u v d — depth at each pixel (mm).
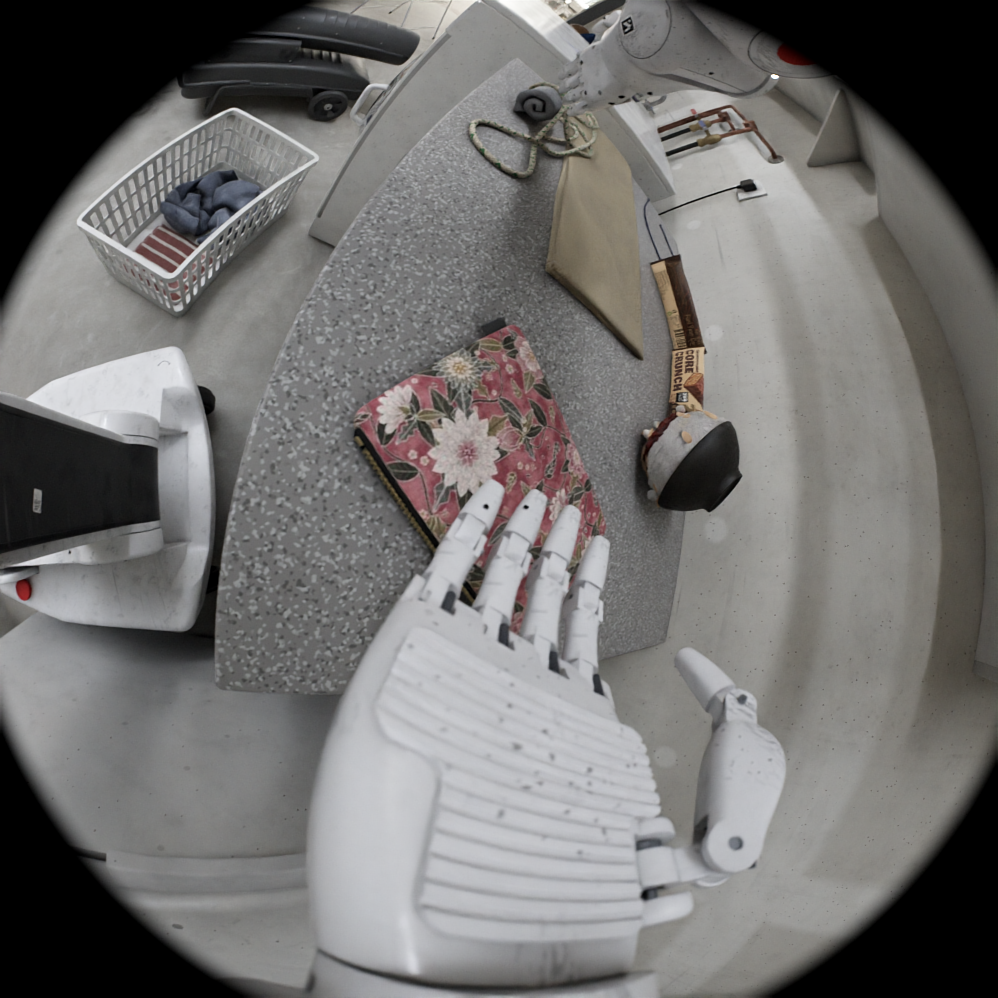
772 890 214
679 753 447
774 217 437
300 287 832
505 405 231
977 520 166
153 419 305
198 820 184
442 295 208
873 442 321
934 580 218
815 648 346
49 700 141
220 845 170
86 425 166
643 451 401
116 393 317
